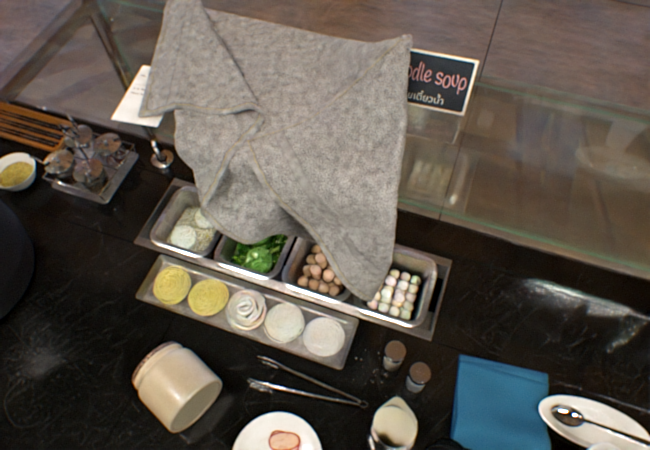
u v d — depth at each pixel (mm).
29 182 1277
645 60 2798
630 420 976
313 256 1222
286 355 1069
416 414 1004
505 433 952
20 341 1094
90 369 1061
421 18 3013
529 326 1093
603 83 2712
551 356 1059
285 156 712
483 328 1092
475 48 2870
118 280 1165
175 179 1309
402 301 1154
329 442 980
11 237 1071
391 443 930
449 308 1117
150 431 996
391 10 3056
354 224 723
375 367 1053
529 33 2929
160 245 1206
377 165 697
